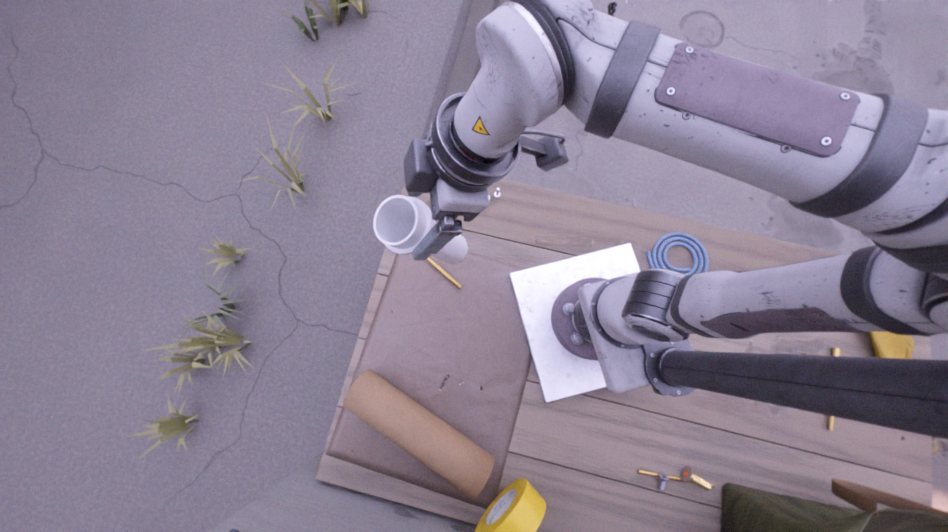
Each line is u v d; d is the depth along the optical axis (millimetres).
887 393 246
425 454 645
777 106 155
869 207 156
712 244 803
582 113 198
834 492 612
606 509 699
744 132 159
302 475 745
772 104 156
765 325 318
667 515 695
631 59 165
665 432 726
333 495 697
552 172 1707
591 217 820
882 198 151
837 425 724
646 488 711
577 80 182
